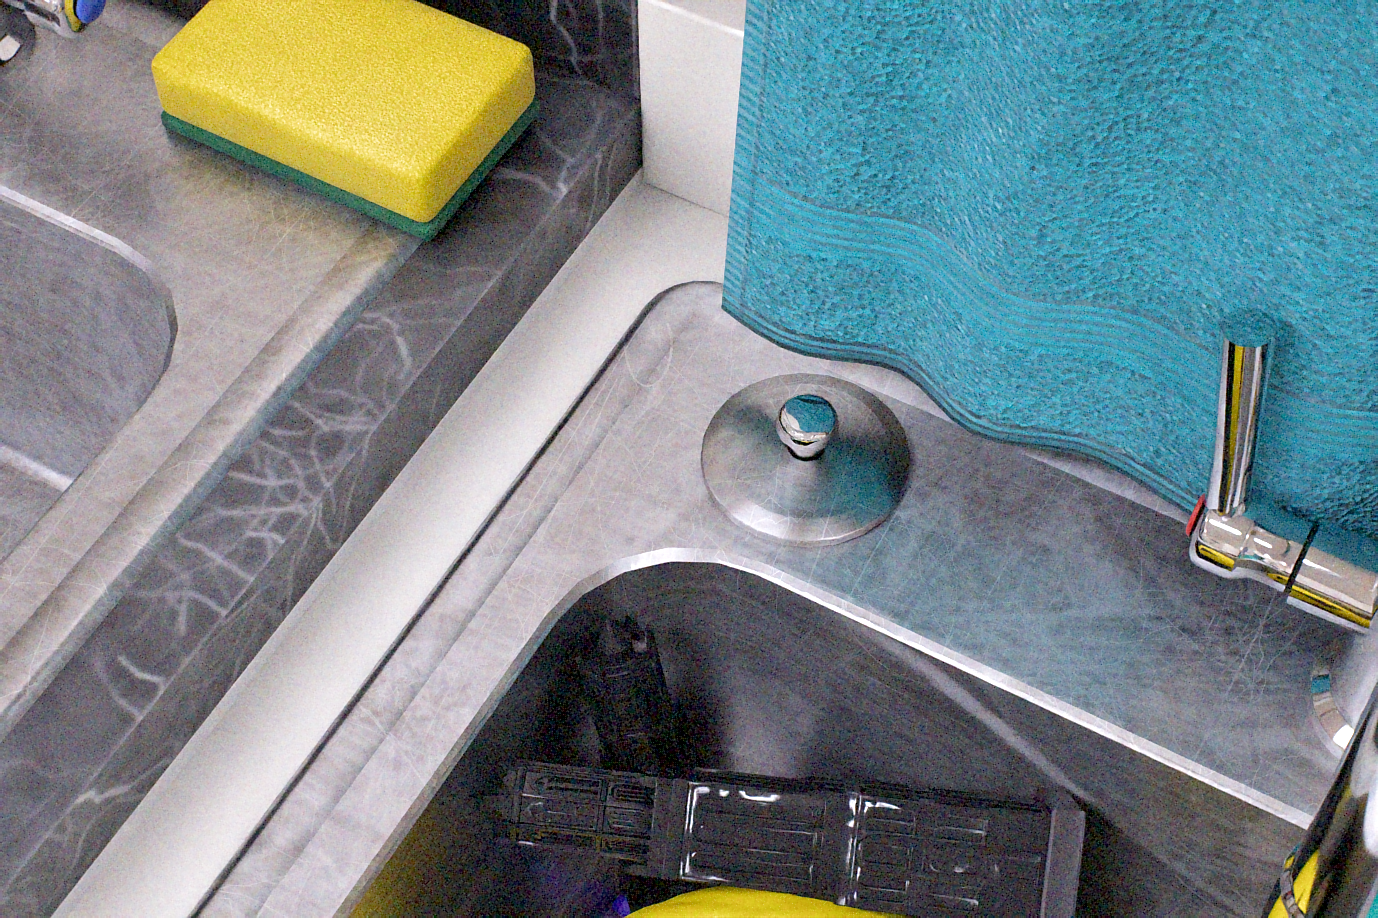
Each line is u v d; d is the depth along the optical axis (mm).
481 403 751
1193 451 666
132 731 633
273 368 704
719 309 770
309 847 652
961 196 637
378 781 665
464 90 732
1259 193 580
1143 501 723
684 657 754
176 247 736
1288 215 577
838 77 621
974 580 706
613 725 718
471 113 727
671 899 691
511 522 718
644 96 773
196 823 659
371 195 731
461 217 747
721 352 760
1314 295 591
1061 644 692
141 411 696
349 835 654
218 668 665
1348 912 386
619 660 713
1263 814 663
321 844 653
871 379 752
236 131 744
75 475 864
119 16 799
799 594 707
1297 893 397
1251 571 647
